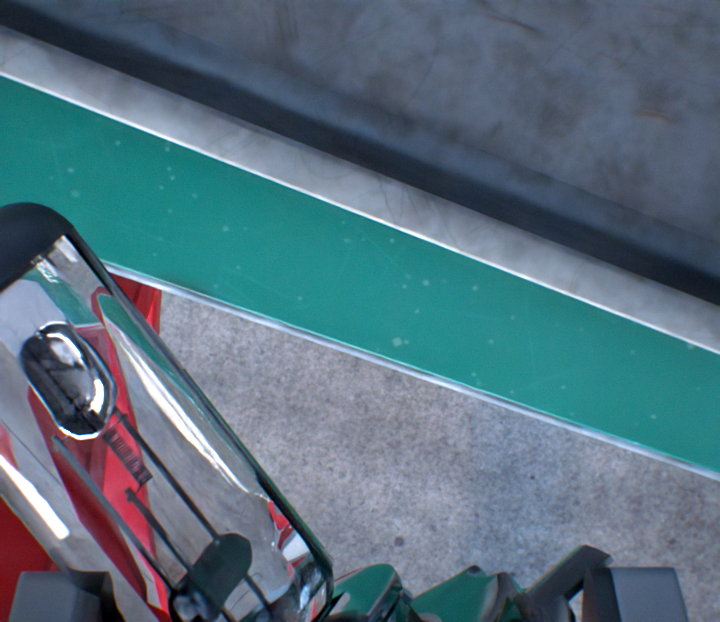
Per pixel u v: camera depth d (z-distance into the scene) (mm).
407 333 329
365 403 1181
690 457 336
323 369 1174
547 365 331
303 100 311
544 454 1191
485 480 1197
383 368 1174
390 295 327
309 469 1196
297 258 325
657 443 335
